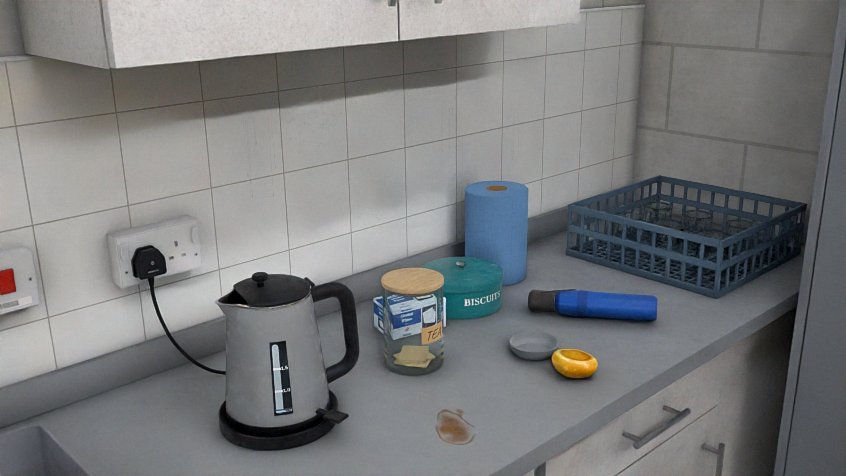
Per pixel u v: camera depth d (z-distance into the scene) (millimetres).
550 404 1334
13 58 1192
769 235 2021
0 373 1282
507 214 1765
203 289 1493
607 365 1458
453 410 1321
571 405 1330
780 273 1865
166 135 1379
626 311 1604
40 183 1259
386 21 1261
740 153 2112
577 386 1389
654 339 1554
